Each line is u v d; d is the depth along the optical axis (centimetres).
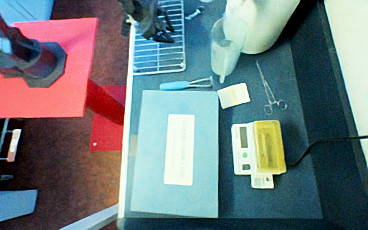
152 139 53.9
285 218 50.0
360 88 38.7
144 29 49.9
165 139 53.5
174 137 53.4
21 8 152.9
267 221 47.5
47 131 158.9
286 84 59.8
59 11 192.5
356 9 39.2
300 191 51.5
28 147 156.9
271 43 59.7
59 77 74.9
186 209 48.2
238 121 58.3
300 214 50.1
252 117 58.2
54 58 75.1
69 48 78.5
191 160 51.3
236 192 53.1
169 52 67.2
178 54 66.6
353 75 40.3
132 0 47.9
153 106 56.5
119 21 181.3
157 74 65.4
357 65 39.3
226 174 54.7
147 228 43.8
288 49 62.8
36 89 74.9
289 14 49.0
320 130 48.9
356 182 38.5
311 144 50.7
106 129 152.6
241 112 58.9
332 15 45.8
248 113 58.6
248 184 53.4
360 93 38.8
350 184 40.0
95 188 142.5
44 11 175.3
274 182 52.8
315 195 50.9
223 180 54.3
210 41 66.7
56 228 137.9
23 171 151.9
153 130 54.6
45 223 139.7
